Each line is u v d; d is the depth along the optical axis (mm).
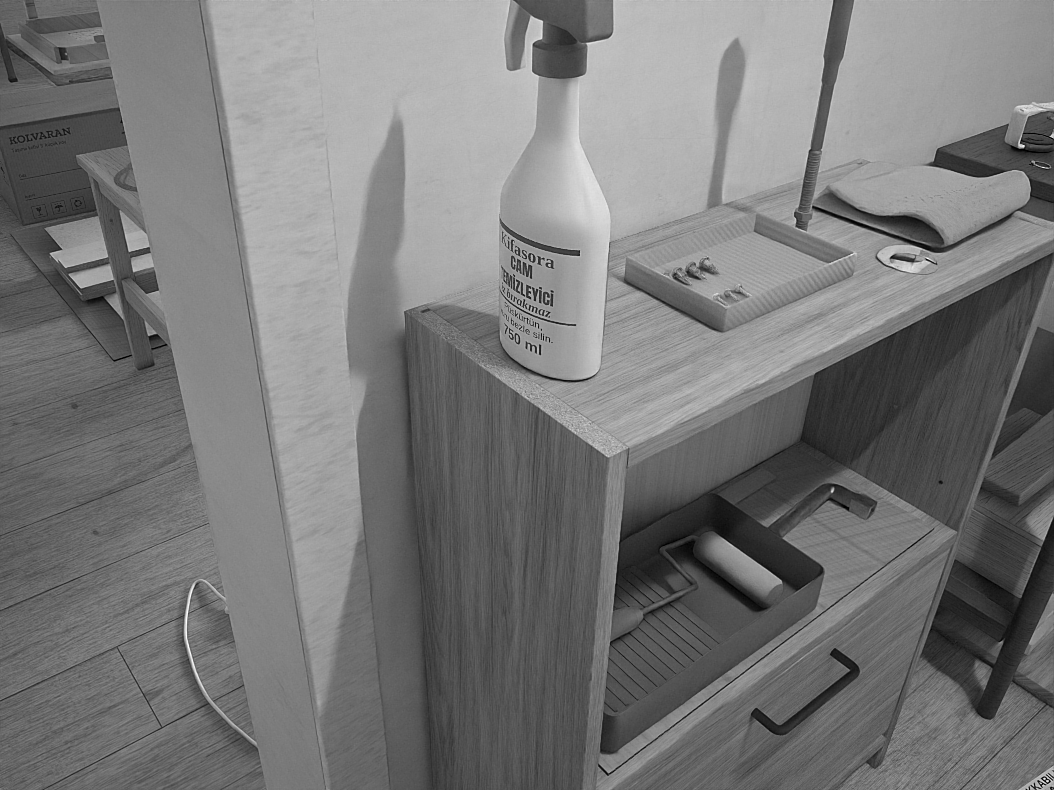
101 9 728
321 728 935
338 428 777
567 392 667
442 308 766
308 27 612
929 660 1530
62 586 1633
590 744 768
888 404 1135
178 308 834
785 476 1192
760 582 985
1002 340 995
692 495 1154
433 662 967
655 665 901
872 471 1187
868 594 1031
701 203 959
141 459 1930
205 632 1553
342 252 719
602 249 627
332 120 665
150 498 1830
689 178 930
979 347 1018
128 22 688
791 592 1020
